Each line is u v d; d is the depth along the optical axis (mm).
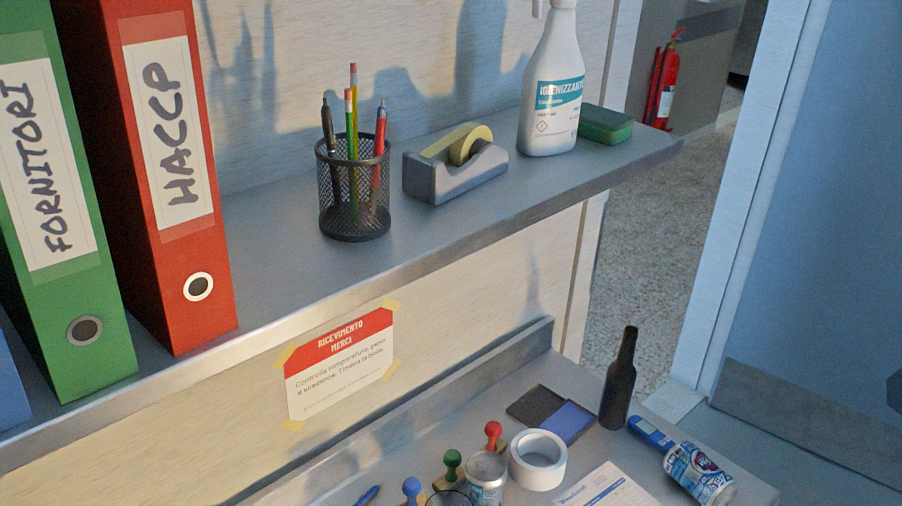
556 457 1243
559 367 1481
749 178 2297
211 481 1027
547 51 915
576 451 1281
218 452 1013
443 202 850
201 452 990
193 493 1011
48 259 478
